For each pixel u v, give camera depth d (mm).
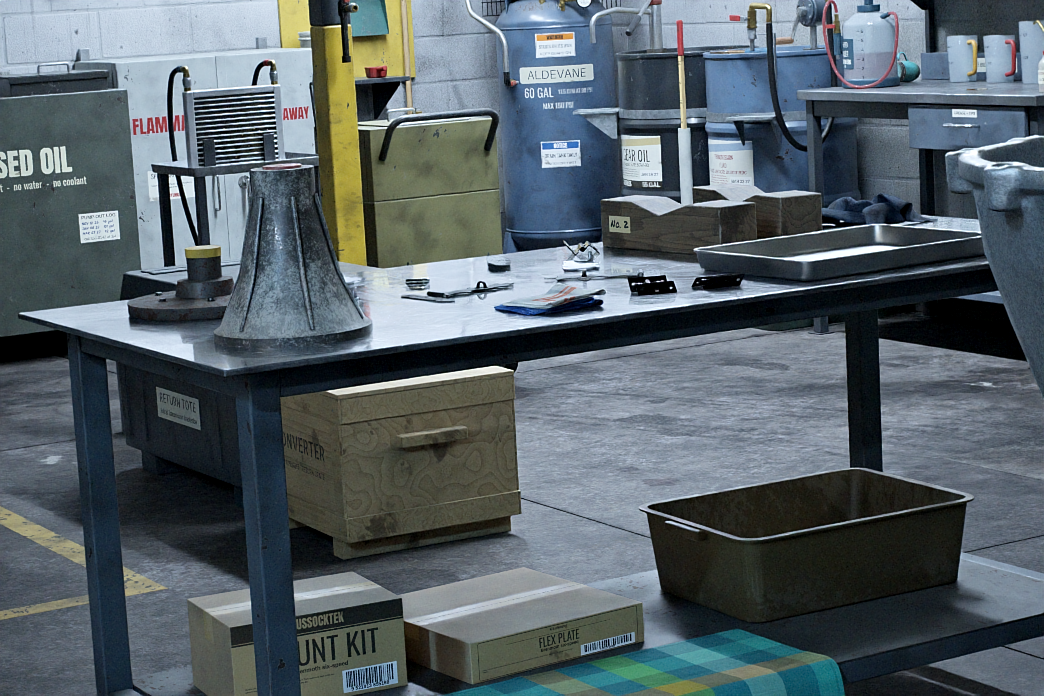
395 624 3954
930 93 8145
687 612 4330
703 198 4603
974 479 6300
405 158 7931
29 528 6334
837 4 9496
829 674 3951
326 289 3505
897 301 3960
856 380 4818
